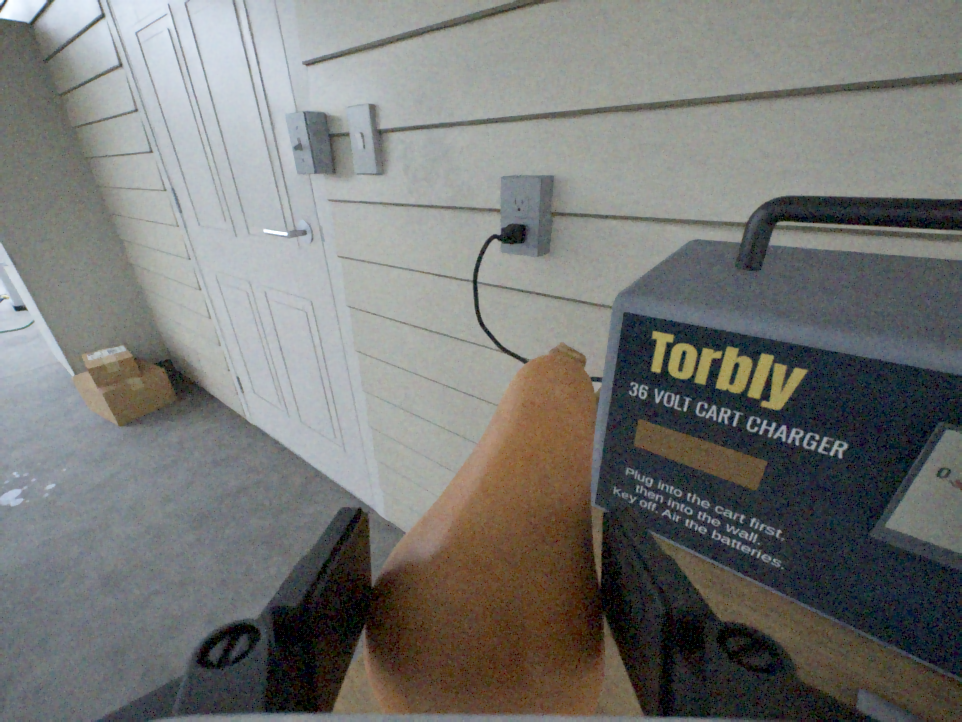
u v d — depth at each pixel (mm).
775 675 61
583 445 123
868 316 194
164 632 1111
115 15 1250
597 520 321
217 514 1481
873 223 230
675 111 478
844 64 379
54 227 1958
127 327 2284
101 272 2136
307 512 1478
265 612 83
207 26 975
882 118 381
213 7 933
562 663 90
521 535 102
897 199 223
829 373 188
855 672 223
